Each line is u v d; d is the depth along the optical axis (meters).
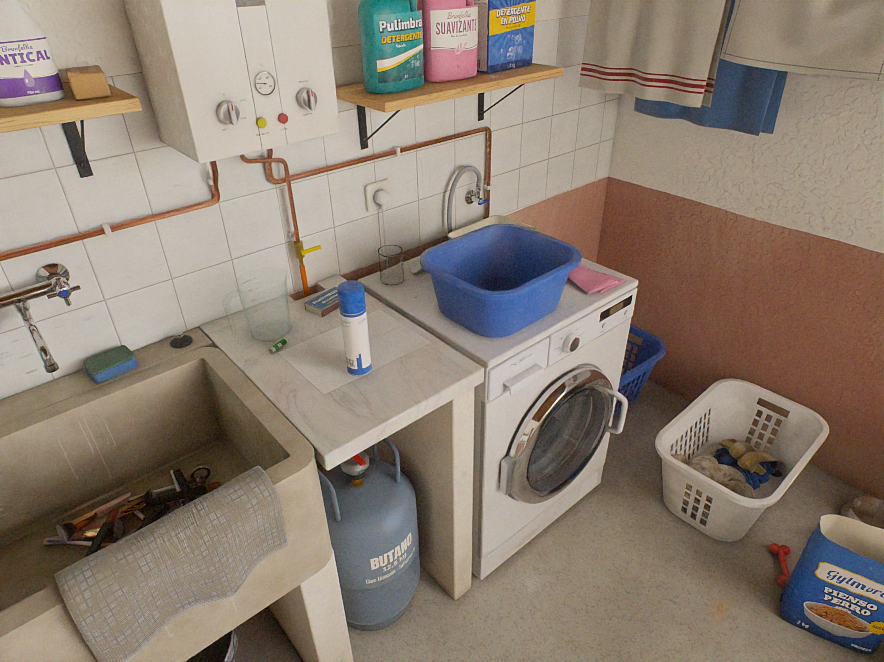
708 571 1.851
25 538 1.279
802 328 2.062
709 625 1.705
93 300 1.326
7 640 0.840
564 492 1.960
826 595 1.585
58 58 1.111
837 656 1.624
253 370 1.347
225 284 1.520
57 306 1.283
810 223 1.919
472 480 1.561
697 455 2.243
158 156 1.293
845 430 2.077
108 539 1.261
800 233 1.954
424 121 1.722
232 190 1.432
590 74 1.879
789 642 1.659
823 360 2.047
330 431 1.171
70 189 1.210
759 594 1.783
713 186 2.121
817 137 1.815
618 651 1.648
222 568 1.013
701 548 1.922
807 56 1.423
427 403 1.251
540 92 1.987
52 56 1.015
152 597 0.965
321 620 1.371
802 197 1.909
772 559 1.882
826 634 1.648
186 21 1.027
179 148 1.198
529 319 1.480
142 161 1.276
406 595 1.658
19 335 1.257
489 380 1.401
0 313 1.218
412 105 1.379
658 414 2.470
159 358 1.394
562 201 2.312
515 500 1.749
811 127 1.818
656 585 1.815
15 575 1.203
